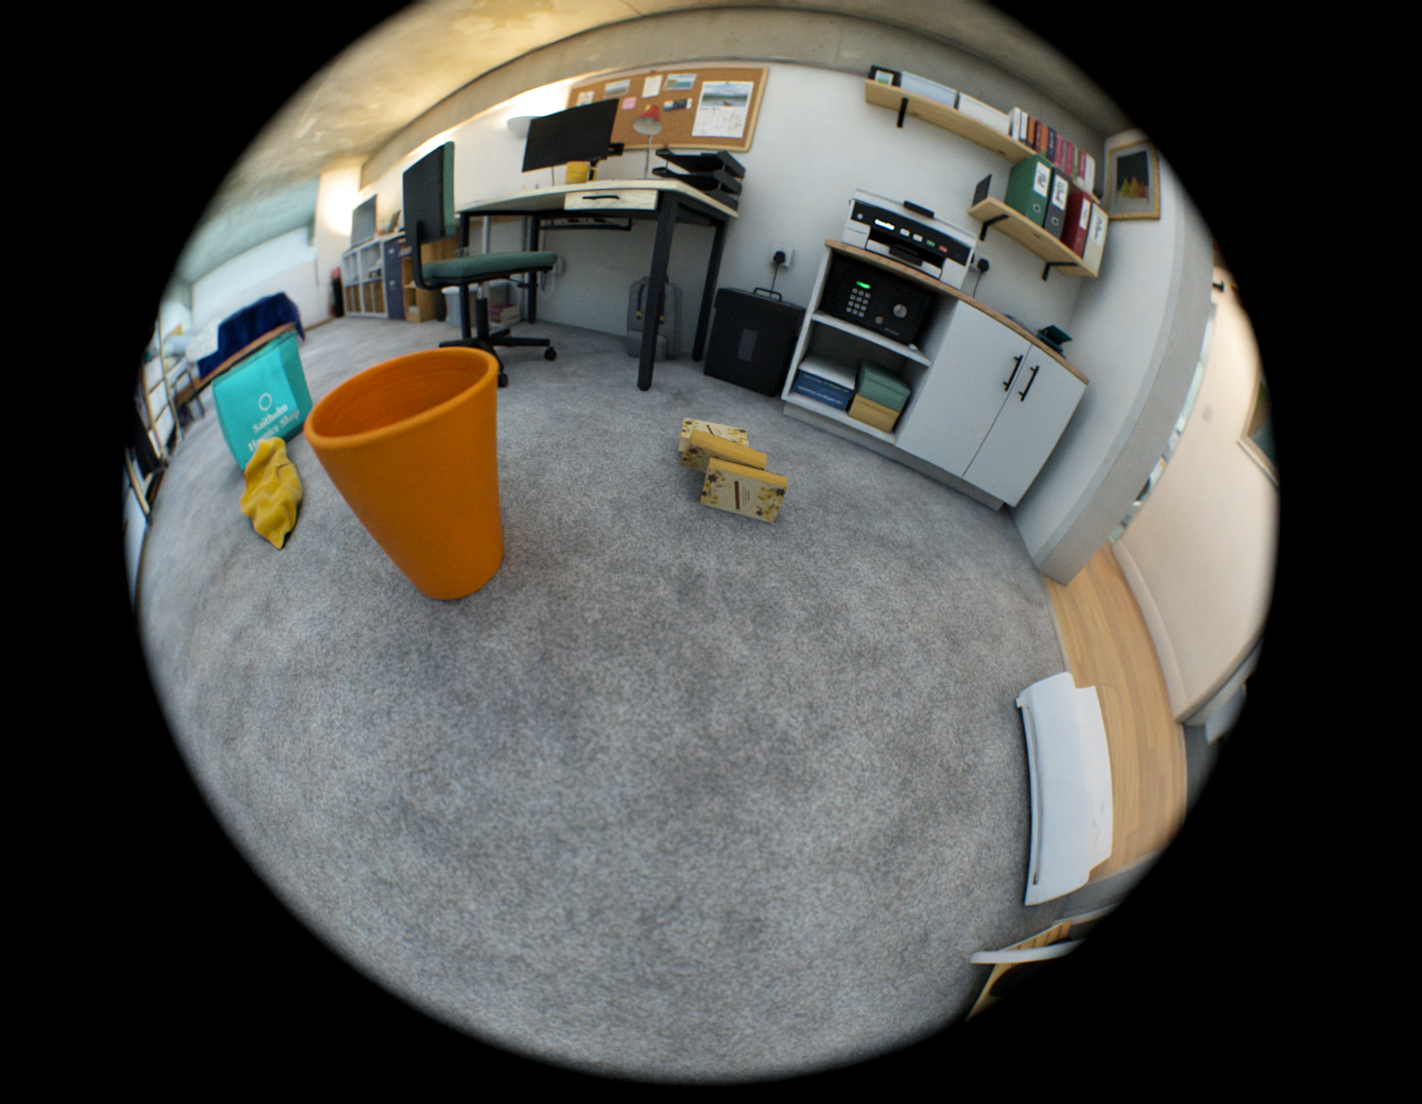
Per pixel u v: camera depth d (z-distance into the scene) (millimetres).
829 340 1378
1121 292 425
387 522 326
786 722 456
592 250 1525
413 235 651
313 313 1950
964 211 805
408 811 226
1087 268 499
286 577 374
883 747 428
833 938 185
